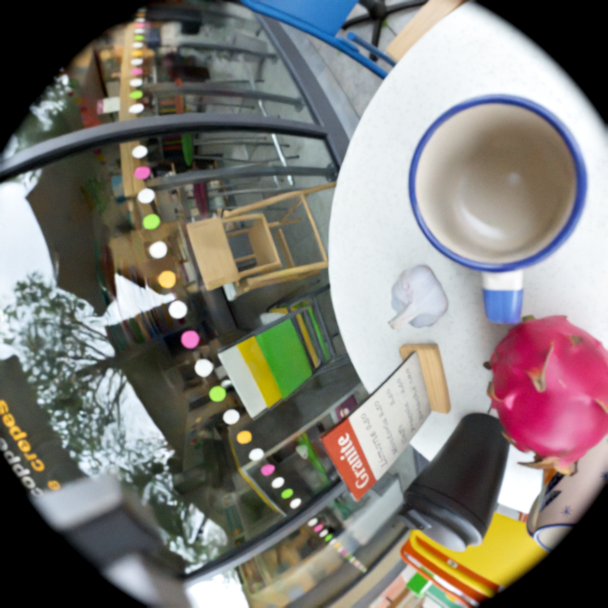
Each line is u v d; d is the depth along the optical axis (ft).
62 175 6.047
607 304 0.174
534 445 0.195
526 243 0.274
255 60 3.068
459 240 0.336
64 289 5.695
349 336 1.060
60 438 2.920
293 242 5.621
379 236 0.676
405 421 0.586
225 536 5.369
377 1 0.897
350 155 0.615
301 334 3.226
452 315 0.550
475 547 0.581
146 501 4.984
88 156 9.340
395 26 1.156
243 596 2.687
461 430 0.512
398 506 5.390
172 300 26.180
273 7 0.355
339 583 3.033
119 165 12.702
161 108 6.167
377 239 0.688
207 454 9.260
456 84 0.256
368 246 0.735
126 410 7.981
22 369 2.489
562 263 0.252
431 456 0.810
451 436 0.529
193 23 1.543
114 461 4.866
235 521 4.754
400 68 0.322
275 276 2.880
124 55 1.013
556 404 0.171
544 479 0.237
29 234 3.726
